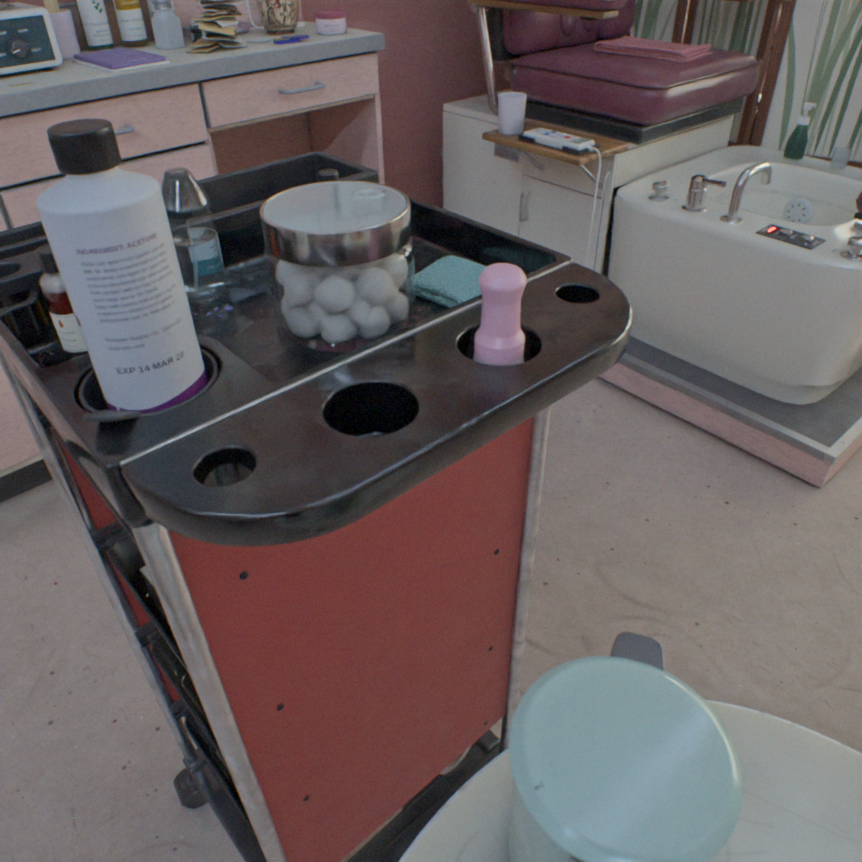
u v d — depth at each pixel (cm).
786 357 160.7
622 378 191.9
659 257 174.4
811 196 192.0
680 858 26.2
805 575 141.3
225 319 55.6
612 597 137.9
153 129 141.7
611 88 173.4
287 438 37.4
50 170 132.4
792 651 127.1
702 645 128.6
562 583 141.0
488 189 216.5
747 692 120.8
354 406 42.4
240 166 194.3
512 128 178.7
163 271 37.0
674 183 183.2
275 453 36.4
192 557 44.0
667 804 27.6
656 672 32.5
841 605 135.1
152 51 152.0
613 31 210.0
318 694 61.2
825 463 156.4
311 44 154.8
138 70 134.1
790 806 38.8
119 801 107.6
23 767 112.0
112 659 128.3
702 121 190.6
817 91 207.5
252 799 59.9
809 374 159.9
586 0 157.3
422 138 234.4
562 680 32.3
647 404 189.6
